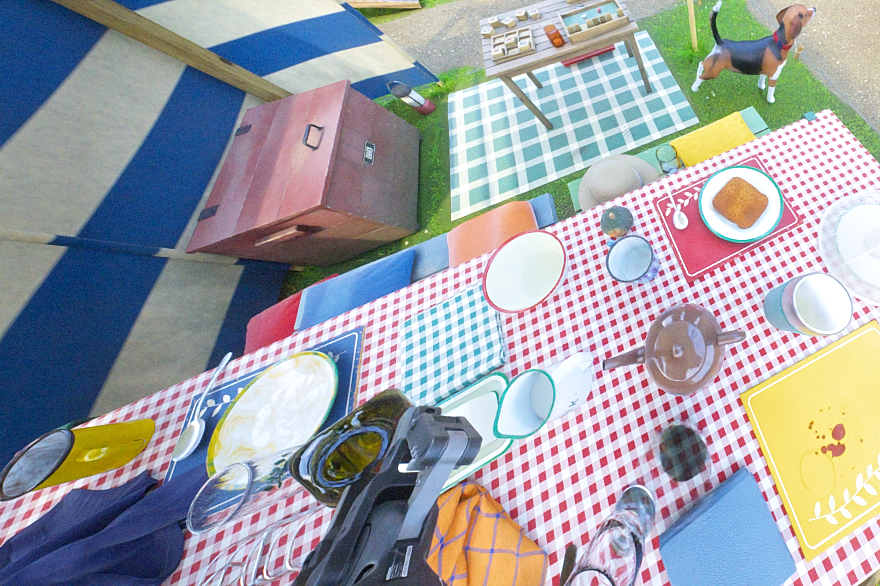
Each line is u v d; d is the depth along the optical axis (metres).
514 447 0.451
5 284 0.790
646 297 0.547
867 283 0.490
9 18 0.938
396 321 0.547
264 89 1.443
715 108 1.739
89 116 0.997
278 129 1.245
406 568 0.113
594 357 0.504
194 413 0.488
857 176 0.649
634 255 0.585
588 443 0.449
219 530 0.422
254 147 1.202
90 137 0.983
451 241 0.879
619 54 2.010
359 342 0.528
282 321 1.031
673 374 0.392
